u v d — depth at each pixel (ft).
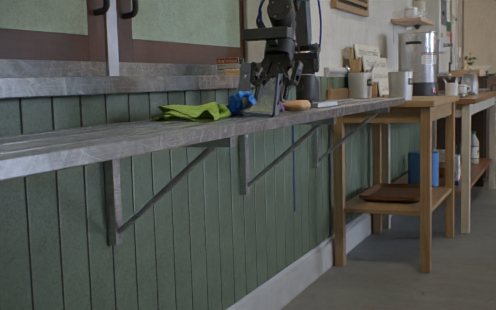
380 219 13.237
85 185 5.332
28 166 2.950
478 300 9.162
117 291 5.740
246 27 9.870
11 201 4.606
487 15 25.440
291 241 9.474
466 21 26.095
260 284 8.512
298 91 7.215
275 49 5.689
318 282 10.180
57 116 5.016
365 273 10.583
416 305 9.030
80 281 5.294
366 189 13.119
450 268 10.729
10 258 4.608
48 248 4.953
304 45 7.093
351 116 10.725
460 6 26.255
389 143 13.534
